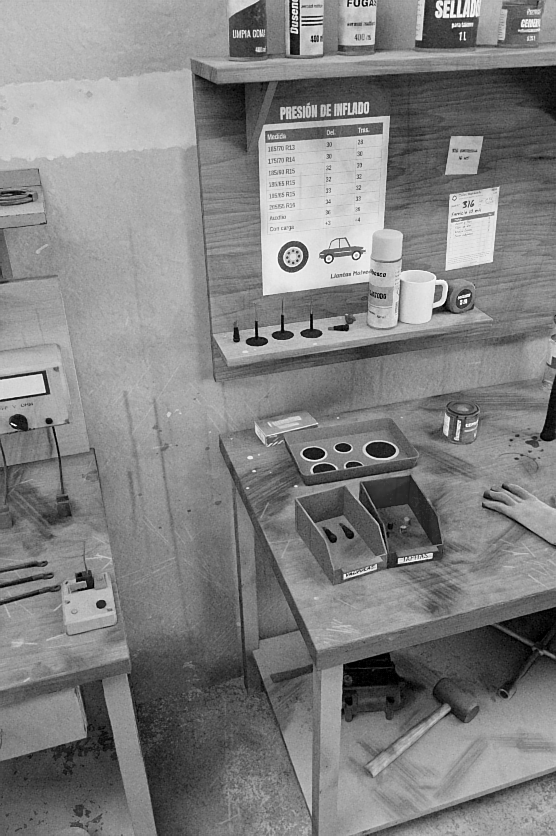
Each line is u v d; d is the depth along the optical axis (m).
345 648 1.144
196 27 1.262
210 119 1.322
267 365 1.614
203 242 1.454
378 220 1.521
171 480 1.715
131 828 1.555
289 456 1.592
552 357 1.768
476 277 1.666
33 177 1.290
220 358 1.570
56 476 1.508
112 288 1.445
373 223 1.521
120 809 1.592
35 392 1.375
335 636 1.152
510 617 1.236
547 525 1.345
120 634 1.137
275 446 1.628
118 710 1.177
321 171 1.432
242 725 1.994
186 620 1.955
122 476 1.669
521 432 1.660
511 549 1.320
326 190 1.455
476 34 1.276
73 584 1.161
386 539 1.267
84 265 1.406
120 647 1.115
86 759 1.696
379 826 1.573
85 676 1.090
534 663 1.935
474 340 1.754
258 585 1.972
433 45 1.266
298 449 1.608
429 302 1.542
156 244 1.428
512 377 1.878
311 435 1.627
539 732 1.758
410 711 1.815
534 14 1.291
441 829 1.740
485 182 1.553
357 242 1.532
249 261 1.480
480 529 1.370
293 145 1.390
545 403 1.771
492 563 1.289
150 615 1.907
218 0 1.251
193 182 1.390
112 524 1.727
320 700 1.244
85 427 1.555
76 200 1.343
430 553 1.285
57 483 1.487
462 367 1.812
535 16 1.293
